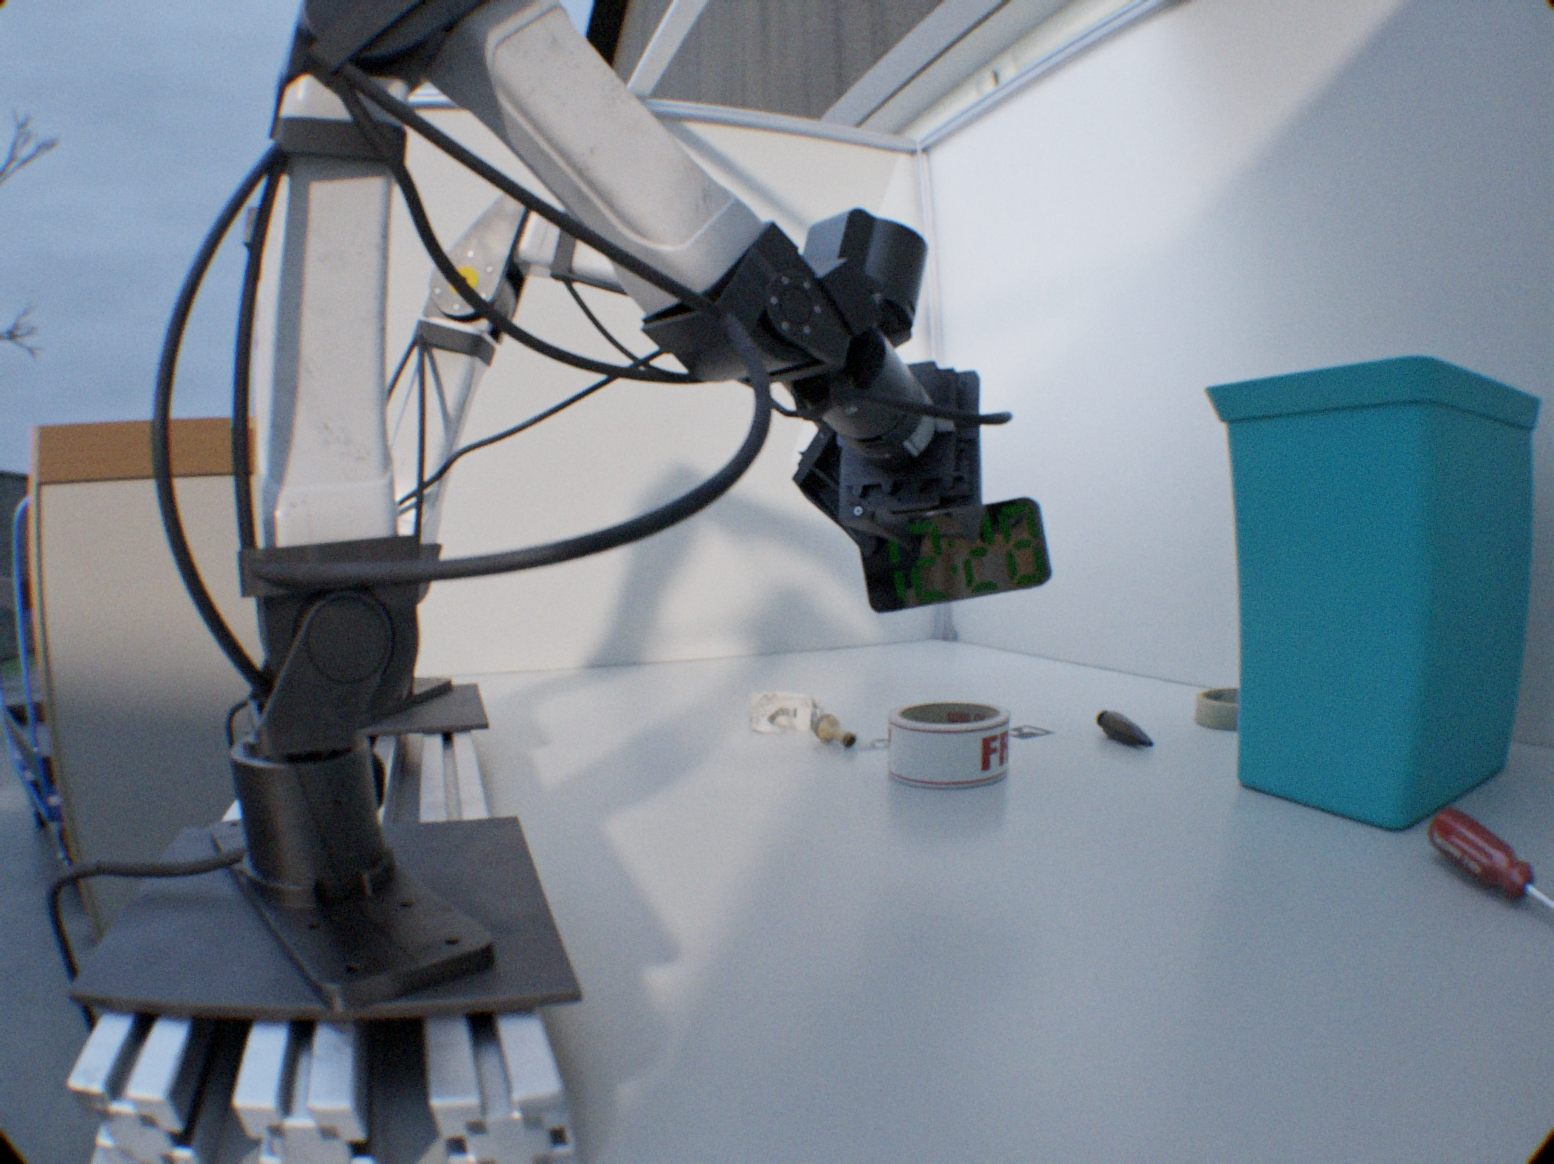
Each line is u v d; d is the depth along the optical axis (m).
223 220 0.235
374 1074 0.232
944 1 1.539
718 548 1.303
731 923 0.409
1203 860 0.436
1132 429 1.019
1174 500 0.960
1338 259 0.693
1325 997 0.266
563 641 1.222
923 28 1.612
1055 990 0.320
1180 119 0.860
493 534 1.179
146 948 0.233
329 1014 0.225
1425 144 0.554
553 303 1.194
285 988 0.231
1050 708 0.875
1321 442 0.467
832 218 0.468
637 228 0.377
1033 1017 0.301
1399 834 0.411
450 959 0.255
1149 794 0.568
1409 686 0.409
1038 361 1.184
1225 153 0.807
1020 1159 0.212
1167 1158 0.197
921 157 1.391
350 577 0.249
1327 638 0.475
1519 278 0.492
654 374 0.435
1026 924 0.388
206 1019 0.217
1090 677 1.035
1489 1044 0.190
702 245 0.384
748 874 0.475
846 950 0.376
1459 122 0.508
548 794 0.627
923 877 0.460
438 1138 0.220
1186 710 0.815
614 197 0.368
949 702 0.706
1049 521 1.187
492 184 0.305
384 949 0.254
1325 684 0.477
